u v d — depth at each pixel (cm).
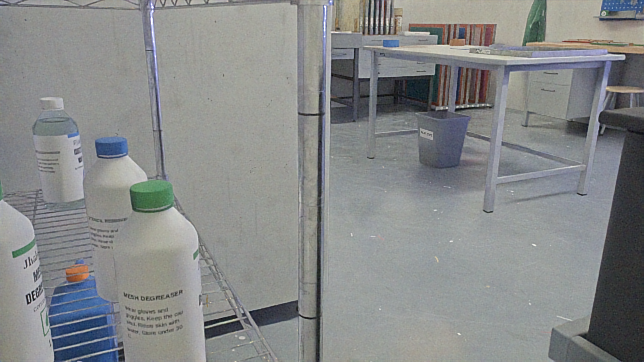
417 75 569.7
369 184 330.0
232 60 145.5
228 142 151.6
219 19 141.0
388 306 189.6
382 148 423.3
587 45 443.6
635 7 475.2
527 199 305.5
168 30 136.2
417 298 195.3
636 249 49.2
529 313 186.6
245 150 154.6
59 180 109.6
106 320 119.7
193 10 137.5
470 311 187.2
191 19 137.9
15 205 124.8
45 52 125.8
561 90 473.3
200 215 154.1
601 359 52.4
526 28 574.6
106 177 71.3
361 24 533.3
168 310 53.4
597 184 335.1
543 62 262.7
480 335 173.1
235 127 151.3
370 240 246.1
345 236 250.3
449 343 168.6
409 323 179.2
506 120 547.4
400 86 648.1
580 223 270.2
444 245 241.6
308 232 47.8
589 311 188.7
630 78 488.6
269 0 50.8
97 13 128.2
